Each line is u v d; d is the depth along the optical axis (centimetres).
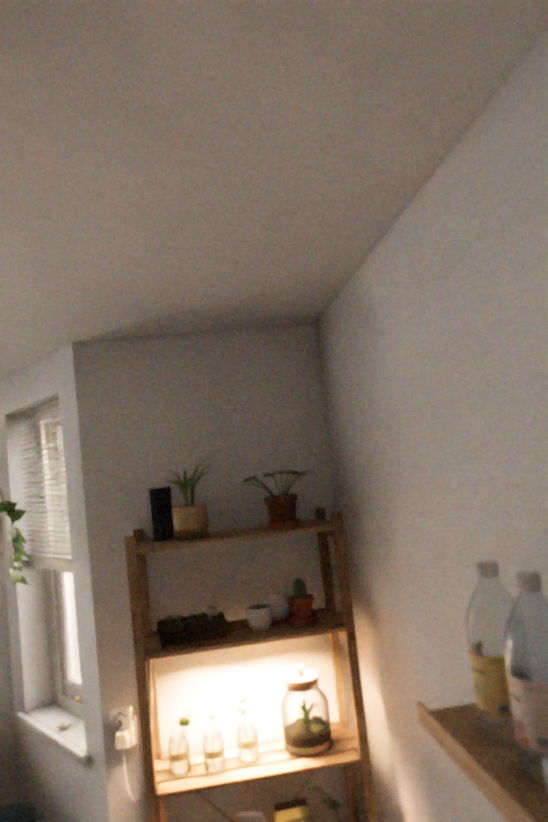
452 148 114.6
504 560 110.6
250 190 122.6
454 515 130.3
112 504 228.7
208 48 80.6
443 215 121.7
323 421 241.2
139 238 140.8
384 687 197.3
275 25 77.8
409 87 94.0
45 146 99.3
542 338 92.3
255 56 83.1
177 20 75.1
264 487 236.0
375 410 178.2
